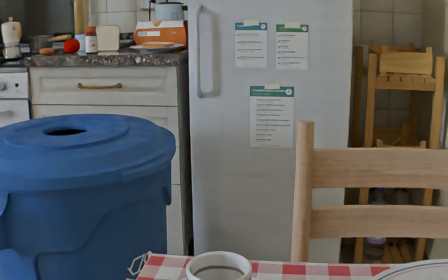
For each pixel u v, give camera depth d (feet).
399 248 6.499
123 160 3.570
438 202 5.866
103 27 5.975
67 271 3.535
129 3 7.387
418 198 6.897
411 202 7.314
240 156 5.543
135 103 5.754
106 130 4.064
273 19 5.125
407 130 6.601
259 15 5.136
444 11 5.678
